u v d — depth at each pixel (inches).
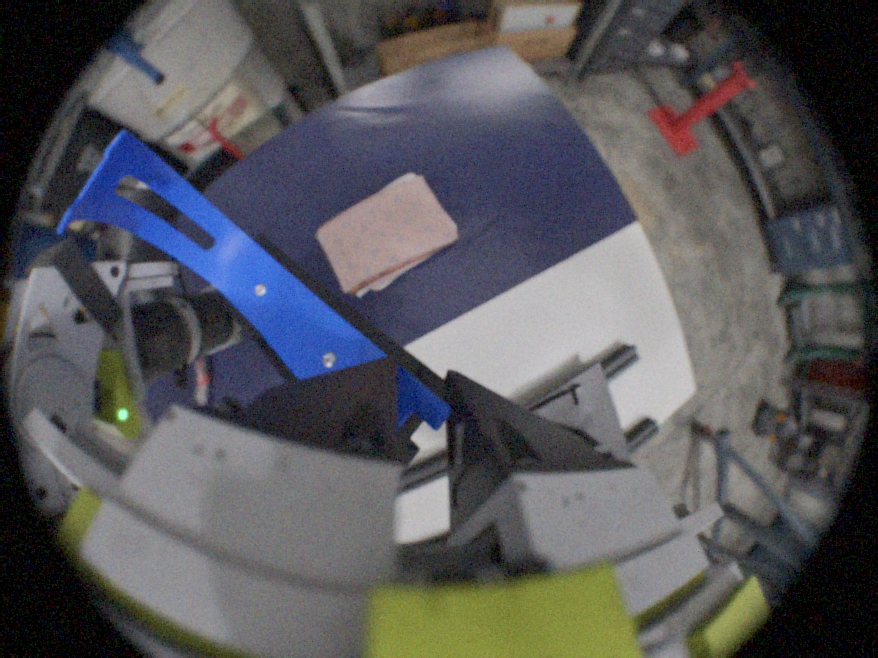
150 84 11.29
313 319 4.87
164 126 17.87
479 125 15.50
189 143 23.22
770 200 40.59
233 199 15.49
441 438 16.24
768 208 41.22
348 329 4.65
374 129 15.45
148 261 4.28
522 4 24.45
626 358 14.97
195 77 15.26
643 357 16.20
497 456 2.04
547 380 16.17
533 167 15.65
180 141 21.93
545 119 15.50
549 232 15.81
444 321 15.95
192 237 15.54
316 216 15.64
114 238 3.35
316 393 2.32
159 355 4.54
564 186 15.71
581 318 16.06
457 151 15.57
